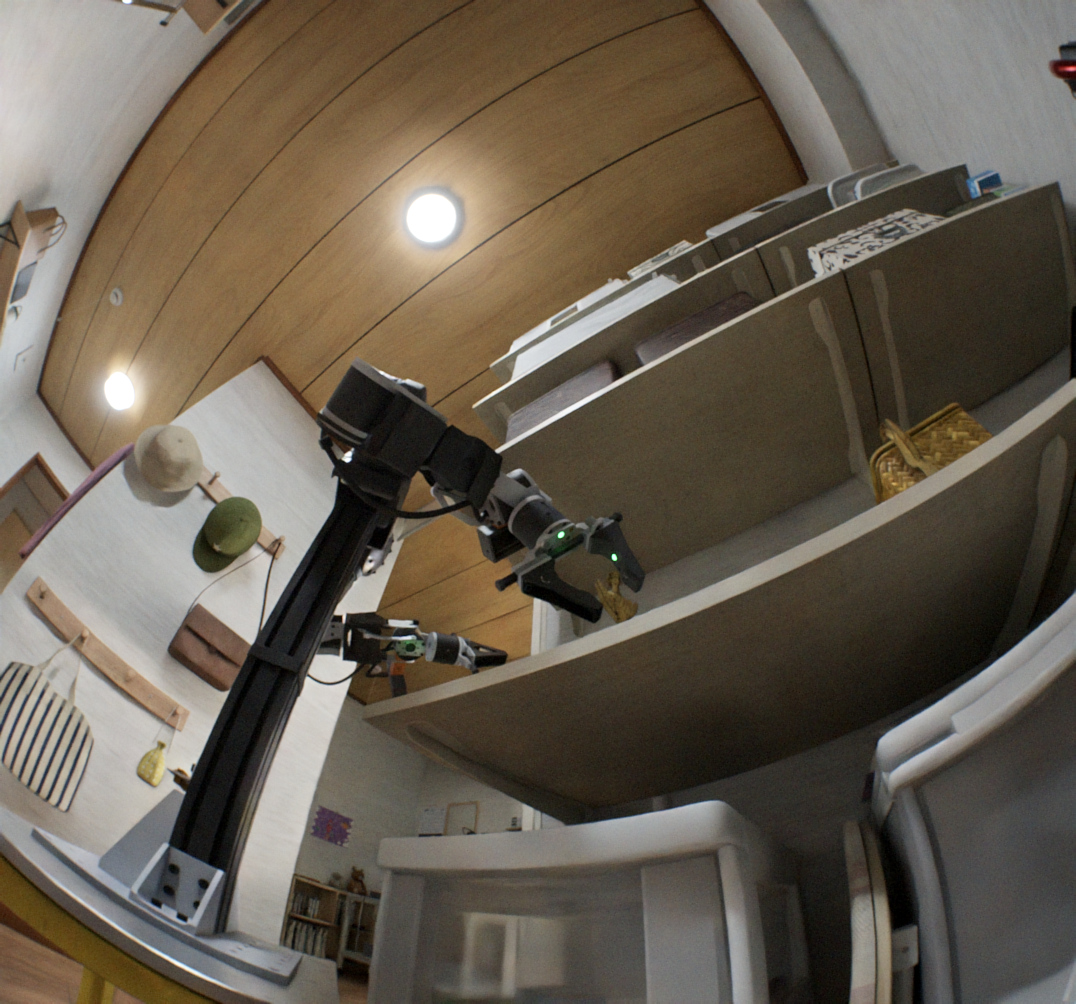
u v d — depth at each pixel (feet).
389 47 3.483
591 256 5.239
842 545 0.889
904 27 1.315
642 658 1.125
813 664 1.175
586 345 3.304
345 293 5.492
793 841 1.378
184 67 2.707
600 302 4.113
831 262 2.161
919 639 1.139
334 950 6.376
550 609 3.434
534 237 5.109
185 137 3.720
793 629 1.064
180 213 4.464
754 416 2.338
